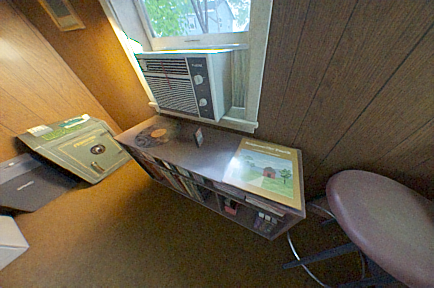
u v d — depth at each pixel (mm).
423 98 356
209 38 608
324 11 333
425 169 468
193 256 799
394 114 406
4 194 900
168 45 725
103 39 749
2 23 861
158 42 740
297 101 509
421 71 327
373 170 559
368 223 332
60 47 1012
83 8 664
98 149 1151
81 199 1130
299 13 354
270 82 506
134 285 708
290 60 432
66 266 778
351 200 382
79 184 1258
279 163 546
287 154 589
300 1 339
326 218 948
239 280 711
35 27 974
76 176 1340
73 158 1036
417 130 407
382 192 394
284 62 443
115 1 586
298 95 493
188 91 596
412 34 298
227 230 907
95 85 1183
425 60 313
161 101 737
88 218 1000
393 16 293
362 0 298
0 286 717
